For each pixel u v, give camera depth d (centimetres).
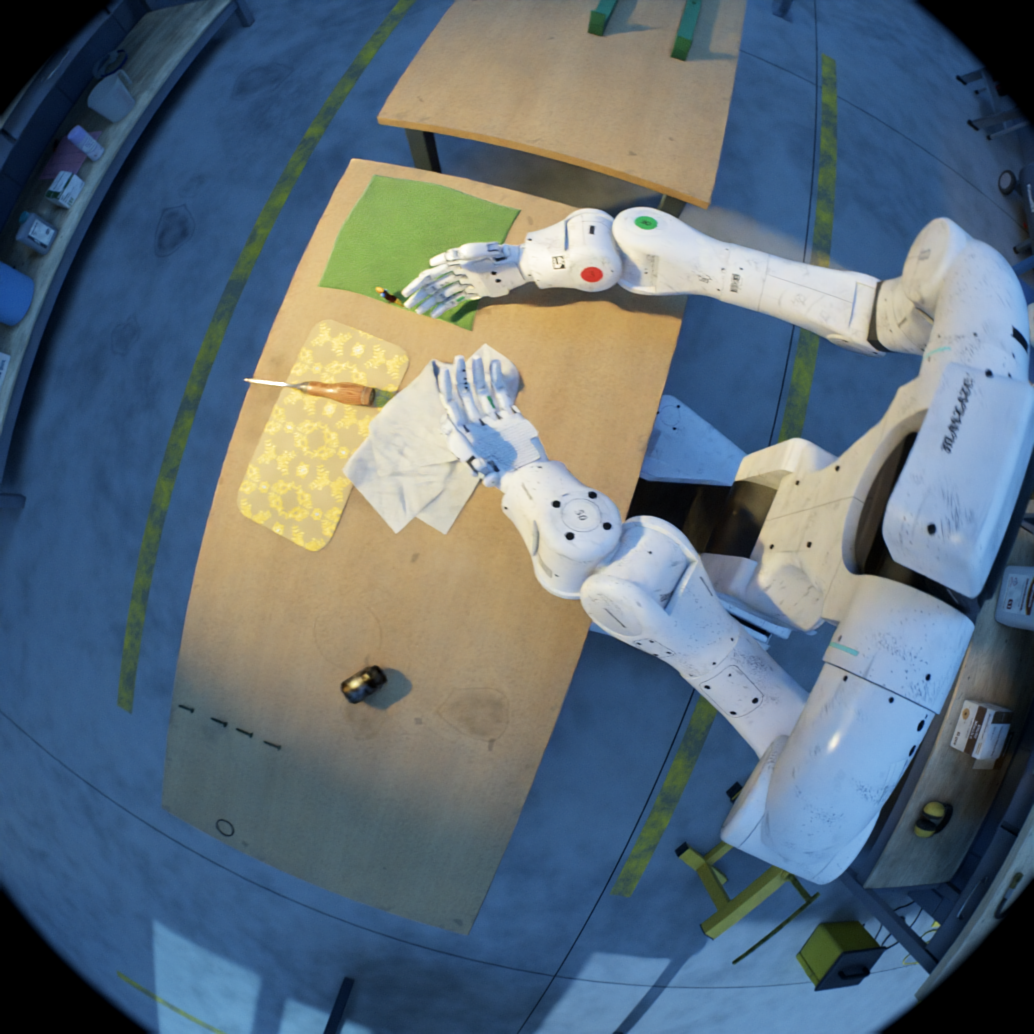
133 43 145.8
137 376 164.7
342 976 156.9
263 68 169.3
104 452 163.8
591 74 85.7
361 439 83.1
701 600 53.3
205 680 82.1
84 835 158.4
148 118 150.9
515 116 85.3
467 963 157.4
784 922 106.8
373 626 82.4
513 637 82.4
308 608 82.5
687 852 154.7
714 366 164.4
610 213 166.1
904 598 29.5
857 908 157.2
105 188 149.5
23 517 163.1
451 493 82.9
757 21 170.3
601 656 161.5
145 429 164.0
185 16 145.9
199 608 82.5
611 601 51.5
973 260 31.4
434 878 80.9
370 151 167.2
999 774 134.7
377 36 169.5
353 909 158.3
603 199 166.3
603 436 83.3
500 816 81.3
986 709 123.5
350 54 169.2
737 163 167.0
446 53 86.0
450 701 82.0
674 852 159.1
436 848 81.1
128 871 158.0
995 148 169.2
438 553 82.8
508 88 85.6
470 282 77.6
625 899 158.5
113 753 160.1
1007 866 76.2
